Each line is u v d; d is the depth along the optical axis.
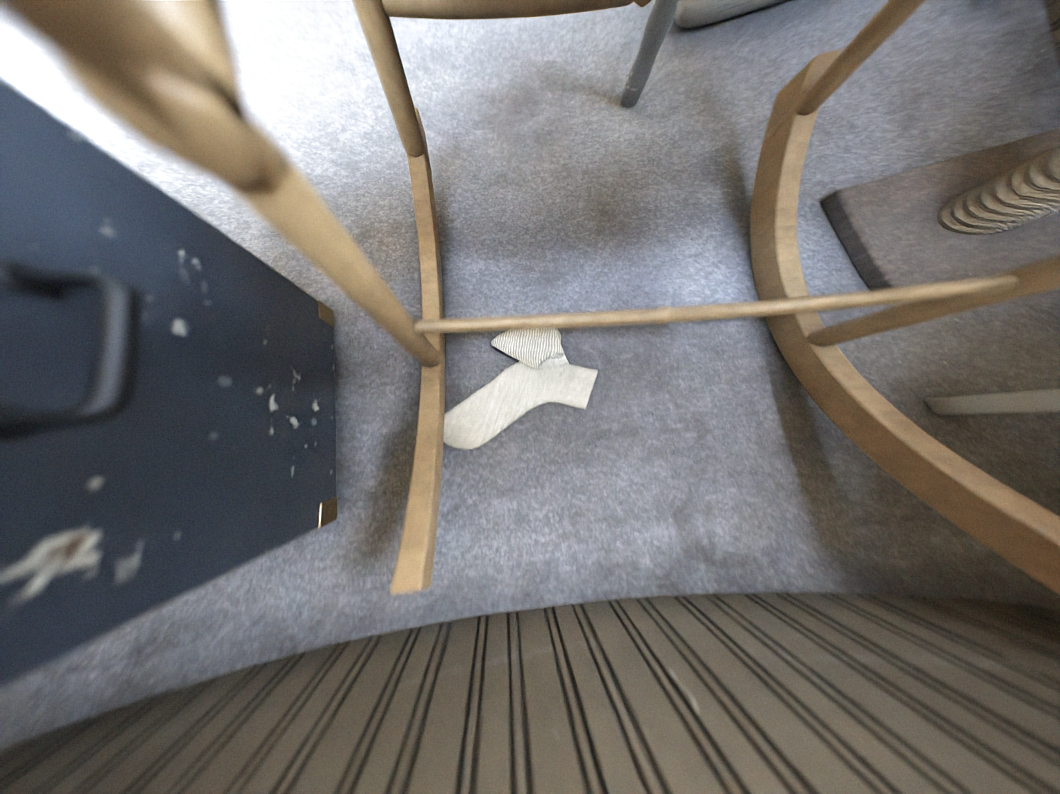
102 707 0.375
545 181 0.560
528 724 0.259
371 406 0.452
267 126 0.578
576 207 0.547
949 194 0.510
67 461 0.185
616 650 0.314
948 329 0.483
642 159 0.569
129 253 0.232
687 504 0.418
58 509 0.181
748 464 0.432
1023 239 0.490
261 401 0.302
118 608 0.201
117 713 0.368
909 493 0.426
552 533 0.407
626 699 0.270
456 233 0.533
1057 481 0.433
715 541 0.407
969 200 0.482
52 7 0.090
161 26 0.101
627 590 0.392
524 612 0.381
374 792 0.240
